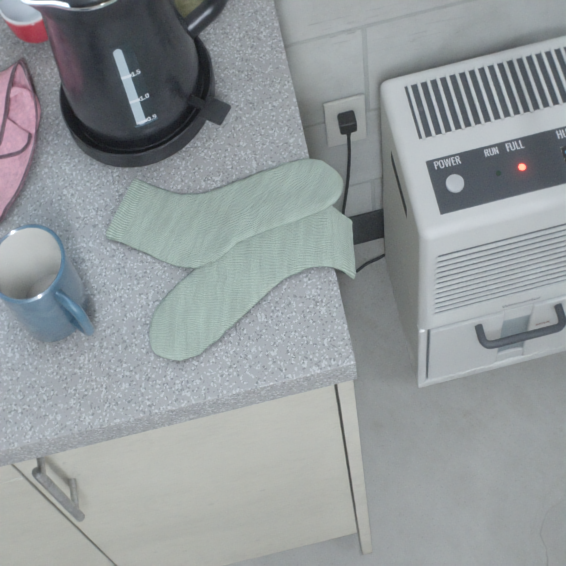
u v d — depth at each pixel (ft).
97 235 3.682
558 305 5.671
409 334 6.123
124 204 3.688
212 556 5.451
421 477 6.227
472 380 6.439
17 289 3.527
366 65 5.414
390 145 5.177
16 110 3.946
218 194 3.660
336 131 5.813
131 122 3.625
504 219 4.767
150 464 4.141
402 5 5.082
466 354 6.008
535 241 4.972
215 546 5.304
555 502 6.065
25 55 4.064
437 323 5.560
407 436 6.342
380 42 5.283
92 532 4.721
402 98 5.069
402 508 6.163
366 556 6.072
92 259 3.644
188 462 4.207
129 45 3.362
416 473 6.240
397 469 6.265
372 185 6.391
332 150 5.994
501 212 4.754
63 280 3.303
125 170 3.782
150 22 3.368
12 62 4.058
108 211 3.718
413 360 6.195
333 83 5.484
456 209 4.777
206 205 3.647
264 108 3.820
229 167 3.732
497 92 5.015
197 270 3.546
